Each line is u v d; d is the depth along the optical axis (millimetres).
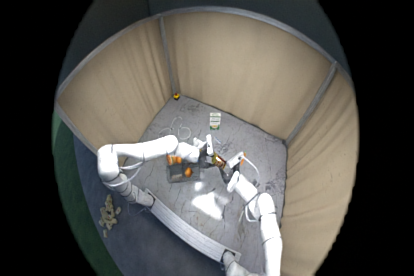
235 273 357
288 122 989
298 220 518
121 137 958
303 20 456
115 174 303
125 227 1316
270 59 727
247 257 627
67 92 312
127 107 938
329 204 294
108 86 670
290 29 457
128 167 386
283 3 478
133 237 1256
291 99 816
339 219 181
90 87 502
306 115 753
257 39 681
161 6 970
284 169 989
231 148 1149
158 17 811
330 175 355
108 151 296
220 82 1169
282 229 661
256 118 1227
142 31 768
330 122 437
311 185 521
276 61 704
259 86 948
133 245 1185
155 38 953
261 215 310
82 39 436
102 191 1574
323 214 310
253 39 703
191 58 1124
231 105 1314
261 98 1017
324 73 469
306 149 710
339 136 327
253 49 757
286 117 963
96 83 541
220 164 653
